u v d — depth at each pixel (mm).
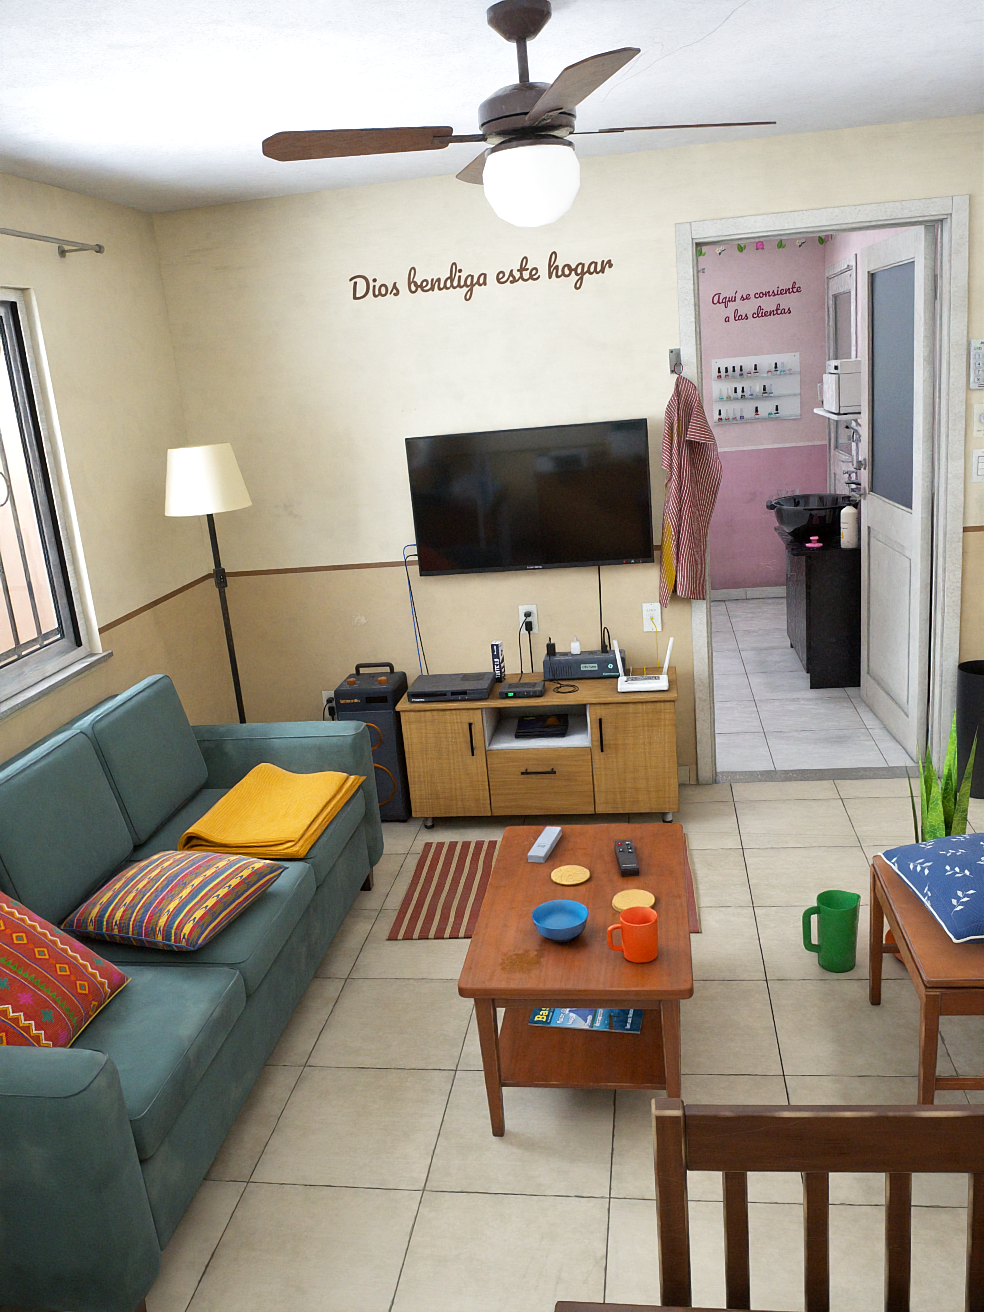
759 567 7042
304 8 1901
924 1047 2092
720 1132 1062
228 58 2146
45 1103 1691
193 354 3970
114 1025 2138
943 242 3523
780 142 3470
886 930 2998
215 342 3945
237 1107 2309
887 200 3470
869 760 4219
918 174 3434
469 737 3790
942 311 3587
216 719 4221
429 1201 2161
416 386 3880
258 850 2852
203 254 3858
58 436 3193
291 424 3990
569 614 4037
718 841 3648
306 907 2773
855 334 5579
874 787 3962
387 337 3845
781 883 3321
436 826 3986
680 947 2261
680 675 4039
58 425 3183
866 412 4495
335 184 3643
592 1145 2278
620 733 3700
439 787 3864
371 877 3527
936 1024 2074
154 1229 1886
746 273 6539
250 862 2600
